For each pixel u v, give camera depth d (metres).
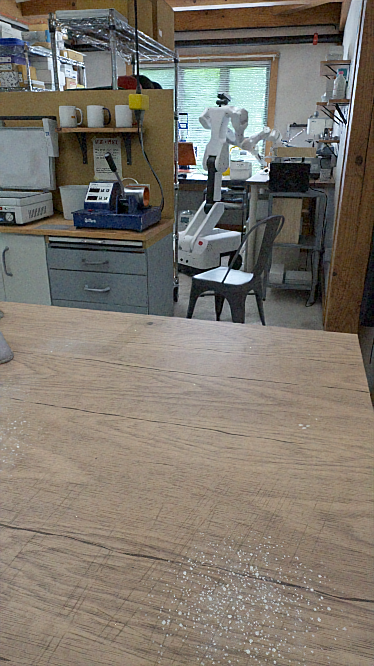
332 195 4.384
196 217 4.727
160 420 0.726
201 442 0.675
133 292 2.211
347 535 0.519
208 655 0.398
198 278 3.075
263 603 0.443
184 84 6.446
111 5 2.530
